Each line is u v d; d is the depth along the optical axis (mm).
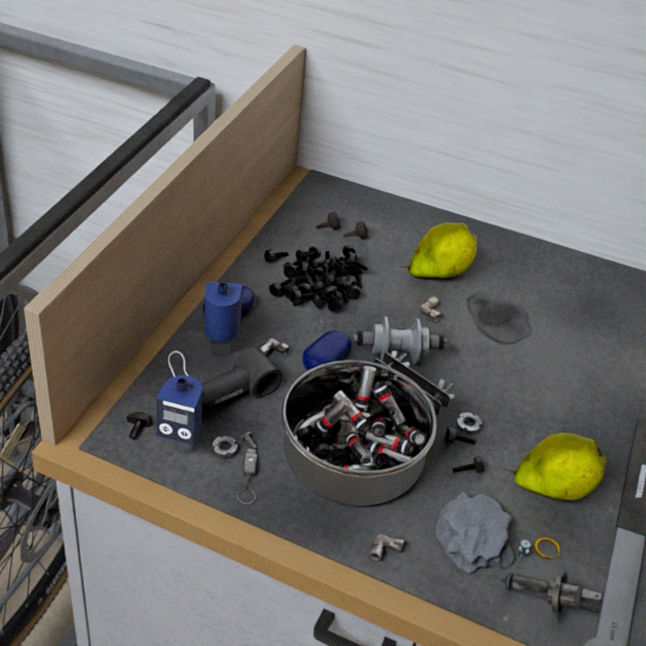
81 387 1167
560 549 1063
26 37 1625
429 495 1111
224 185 1348
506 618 1003
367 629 1081
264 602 1143
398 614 1009
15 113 1797
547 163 1381
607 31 1244
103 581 1288
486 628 999
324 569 1045
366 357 1265
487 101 1370
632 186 1343
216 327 1219
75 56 1597
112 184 1351
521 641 986
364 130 1485
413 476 1092
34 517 1494
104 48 1621
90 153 1768
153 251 1221
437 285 1368
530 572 1042
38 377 1095
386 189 1526
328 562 1051
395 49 1389
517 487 1122
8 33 1636
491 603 1015
